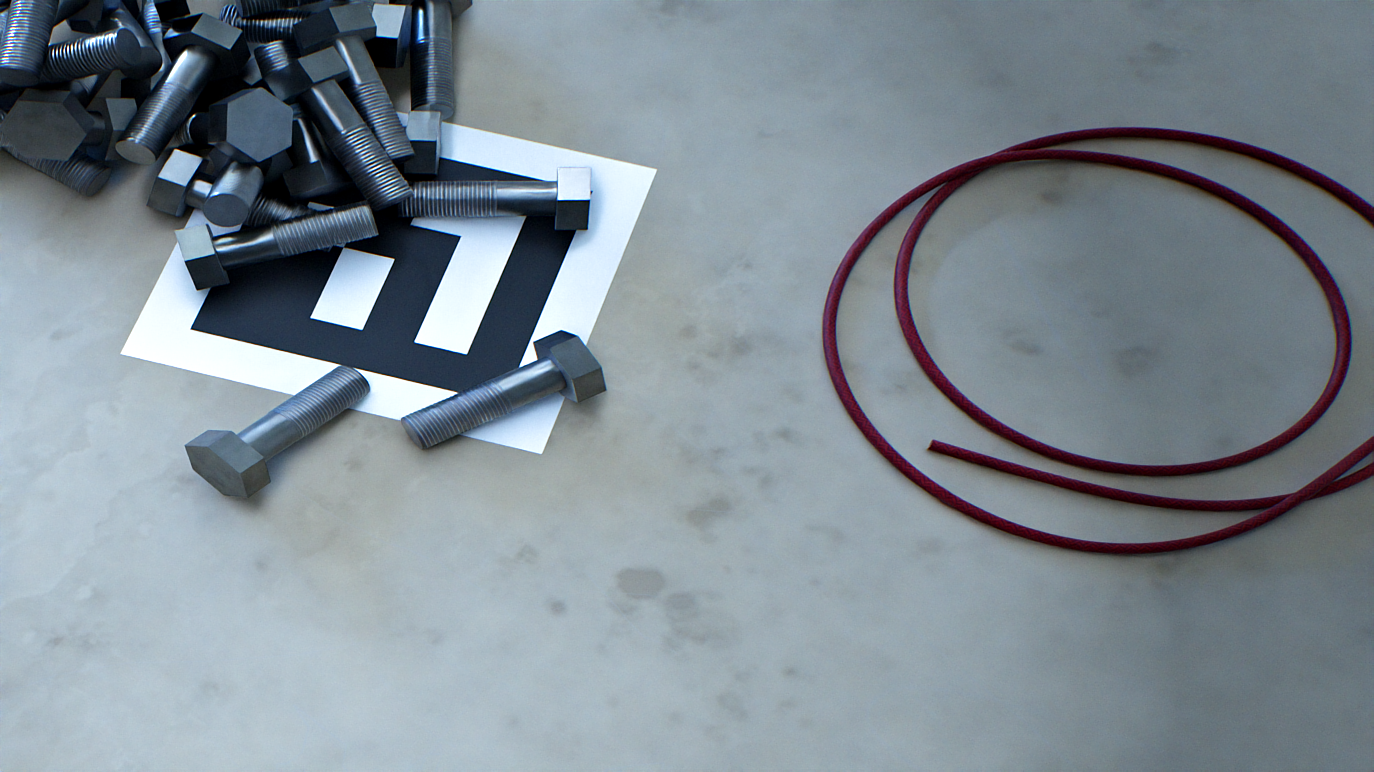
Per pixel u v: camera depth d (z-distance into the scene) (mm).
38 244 435
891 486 411
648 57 453
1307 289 429
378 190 414
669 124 446
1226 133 444
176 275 431
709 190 439
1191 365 422
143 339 425
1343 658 396
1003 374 421
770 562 405
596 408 418
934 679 395
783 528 408
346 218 415
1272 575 403
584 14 458
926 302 428
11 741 391
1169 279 430
